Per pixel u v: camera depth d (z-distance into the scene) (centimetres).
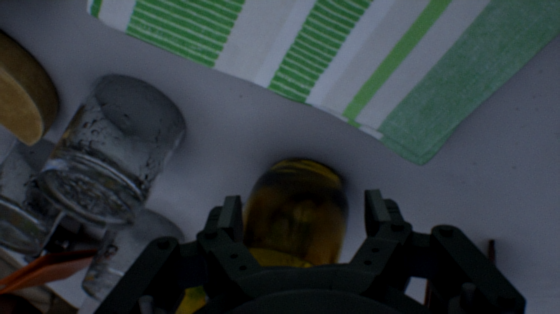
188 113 40.6
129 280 18.6
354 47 30.1
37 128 43.1
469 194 38.9
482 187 37.9
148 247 20.8
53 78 41.8
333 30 29.5
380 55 30.1
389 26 28.3
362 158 39.1
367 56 30.4
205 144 43.1
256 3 29.7
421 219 43.1
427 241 21.1
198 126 41.5
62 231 63.0
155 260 19.8
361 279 16.5
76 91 42.3
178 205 52.4
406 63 29.9
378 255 18.3
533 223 39.5
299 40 30.5
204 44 31.7
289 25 30.0
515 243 42.1
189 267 21.1
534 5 24.3
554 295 46.7
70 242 65.1
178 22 31.0
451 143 35.3
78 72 40.3
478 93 28.9
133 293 17.8
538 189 36.4
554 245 40.9
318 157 40.4
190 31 31.3
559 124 31.4
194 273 21.3
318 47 30.6
